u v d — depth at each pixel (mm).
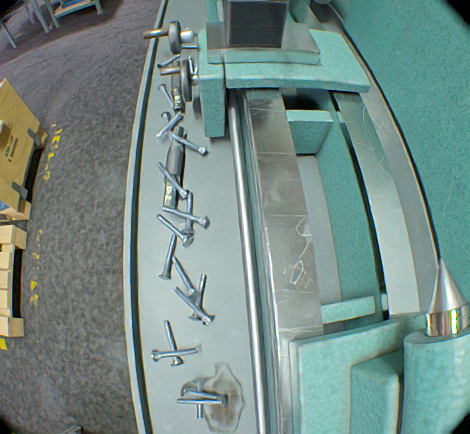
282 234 303
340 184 413
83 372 1026
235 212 479
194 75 462
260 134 346
